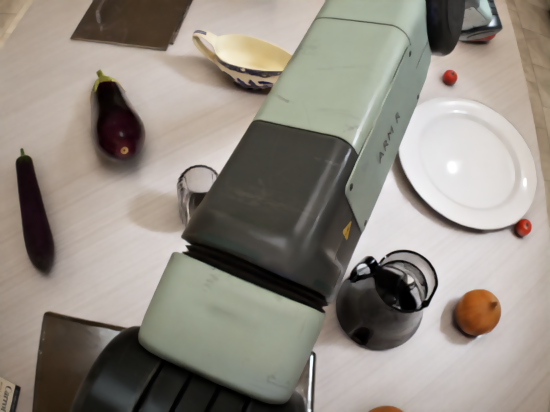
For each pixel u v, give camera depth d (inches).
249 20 39.51
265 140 11.68
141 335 9.74
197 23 38.71
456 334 28.01
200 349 9.46
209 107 34.49
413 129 34.69
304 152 11.16
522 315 29.00
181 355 9.52
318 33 13.21
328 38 12.99
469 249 31.13
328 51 12.72
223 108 34.58
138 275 27.74
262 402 9.55
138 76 35.24
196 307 9.60
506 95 38.95
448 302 29.07
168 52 36.75
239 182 11.21
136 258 28.26
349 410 25.08
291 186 10.75
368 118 11.46
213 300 9.60
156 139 32.64
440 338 27.80
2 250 27.04
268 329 9.49
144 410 8.59
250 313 9.52
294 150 11.27
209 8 39.80
